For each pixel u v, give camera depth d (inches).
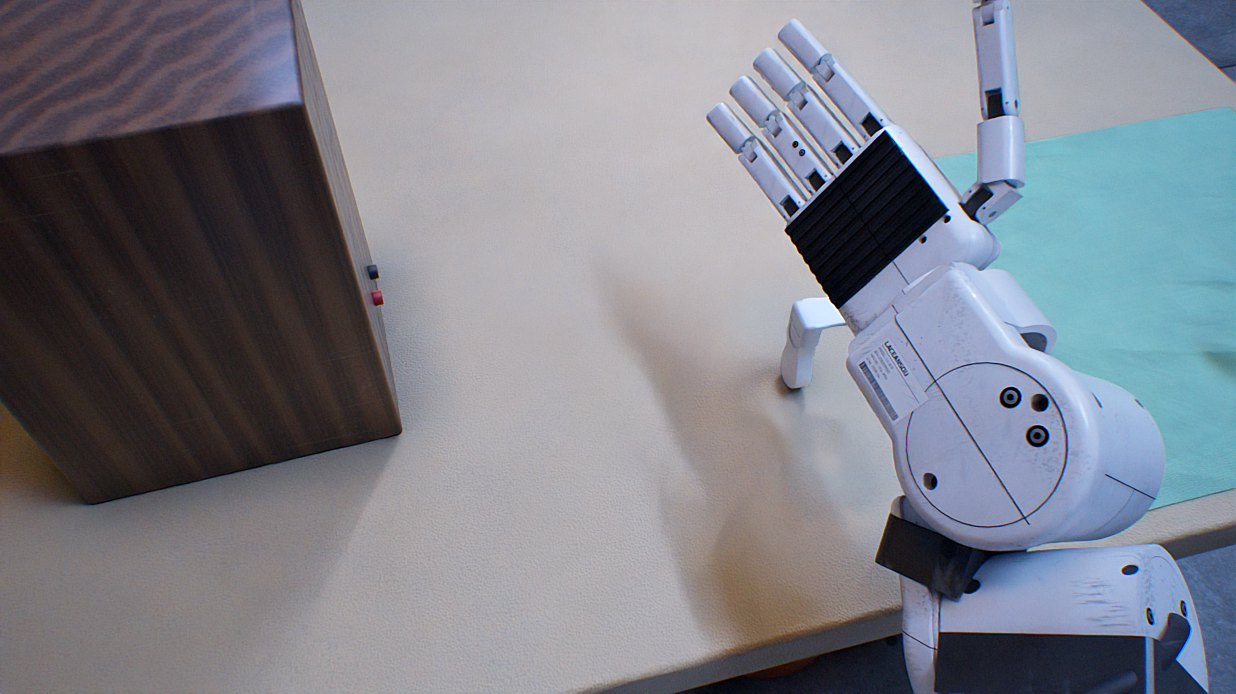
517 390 25.14
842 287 18.63
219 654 20.61
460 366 25.65
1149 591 14.08
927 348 15.48
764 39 35.50
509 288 27.47
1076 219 29.24
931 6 36.92
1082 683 13.36
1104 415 14.46
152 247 17.69
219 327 19.68
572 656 20.58
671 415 24.62
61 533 22.48
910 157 18.21
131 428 21.25
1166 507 22.89
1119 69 34.27
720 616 21.15
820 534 22.44
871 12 36.66
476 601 21.38
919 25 36.09
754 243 28.63
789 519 22.69
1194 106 32.88
